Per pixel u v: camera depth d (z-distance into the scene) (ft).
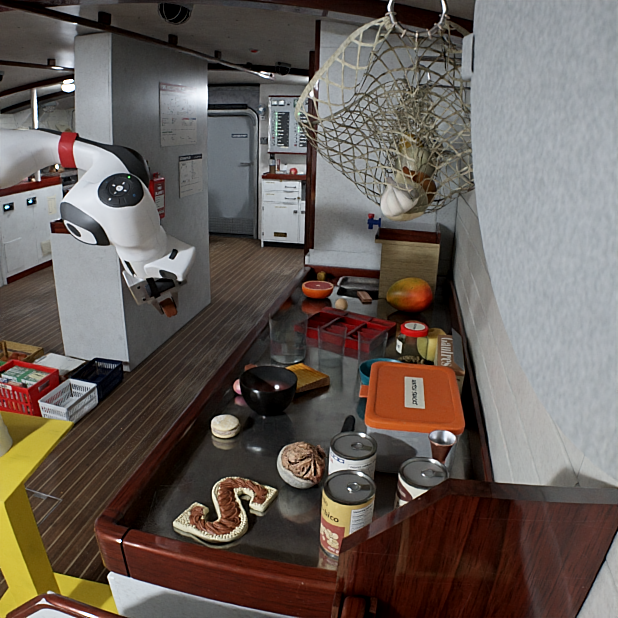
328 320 5.068
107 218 2.463
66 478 6.992
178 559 2.099
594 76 0.504
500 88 0.769
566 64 0.562
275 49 9.609
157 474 2.706
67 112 22.569
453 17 4.187
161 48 10.048
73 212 2.549
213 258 19.353
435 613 1.190
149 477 2.622
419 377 3.298
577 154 0.556
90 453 7.639
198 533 2.370
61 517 6.201
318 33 5.879
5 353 10.404
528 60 0.663
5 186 2.774
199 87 12.213
